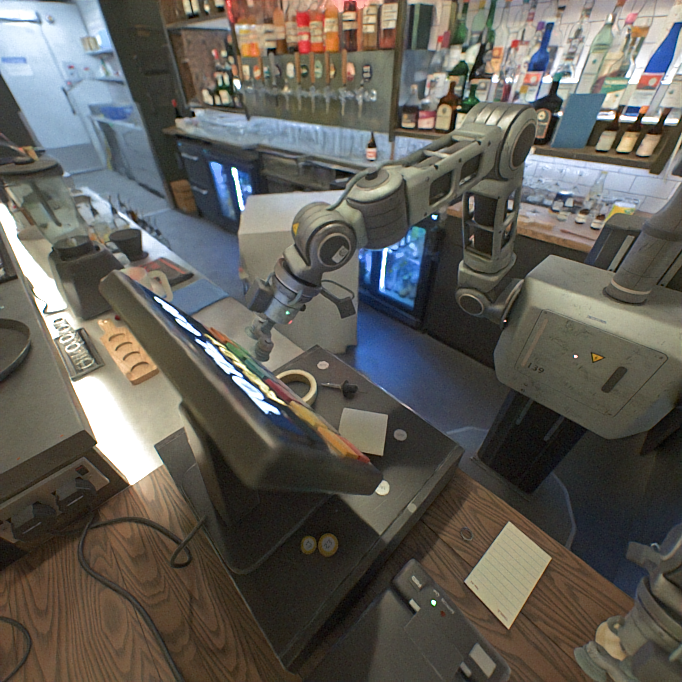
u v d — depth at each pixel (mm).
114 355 912
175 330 294
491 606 488
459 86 1622
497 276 677
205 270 3121
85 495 545
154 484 648
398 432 598
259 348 456
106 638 474
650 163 1149
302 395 673
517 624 476
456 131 462
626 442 1643
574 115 1273
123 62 3473
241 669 447
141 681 440
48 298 1185
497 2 1594
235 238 3686
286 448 207
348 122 2003
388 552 505
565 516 1147
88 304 1052
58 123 5626
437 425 1742
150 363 884
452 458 559
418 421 618
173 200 4443
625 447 1622
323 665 353
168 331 289
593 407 661
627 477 1507
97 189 5307
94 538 575
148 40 3527
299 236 387
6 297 837
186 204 4303
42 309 1131
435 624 373
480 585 507
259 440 204
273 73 2128
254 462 199
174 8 2871
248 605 413
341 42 2129
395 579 418
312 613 405
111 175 5989
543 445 1032
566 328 625
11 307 801
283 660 374
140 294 339
